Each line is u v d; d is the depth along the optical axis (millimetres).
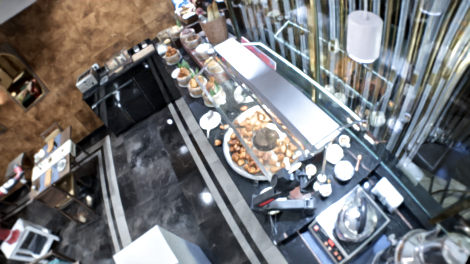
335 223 1084
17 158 2916
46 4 2133
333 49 1502
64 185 2563
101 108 3109
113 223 2593
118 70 2904
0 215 3186
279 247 1260
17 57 2263
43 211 2980
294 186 966
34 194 2238
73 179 2641
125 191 2866
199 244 2225
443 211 861
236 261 2031
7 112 2578
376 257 931
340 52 1448
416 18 844
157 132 3387
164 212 2551
